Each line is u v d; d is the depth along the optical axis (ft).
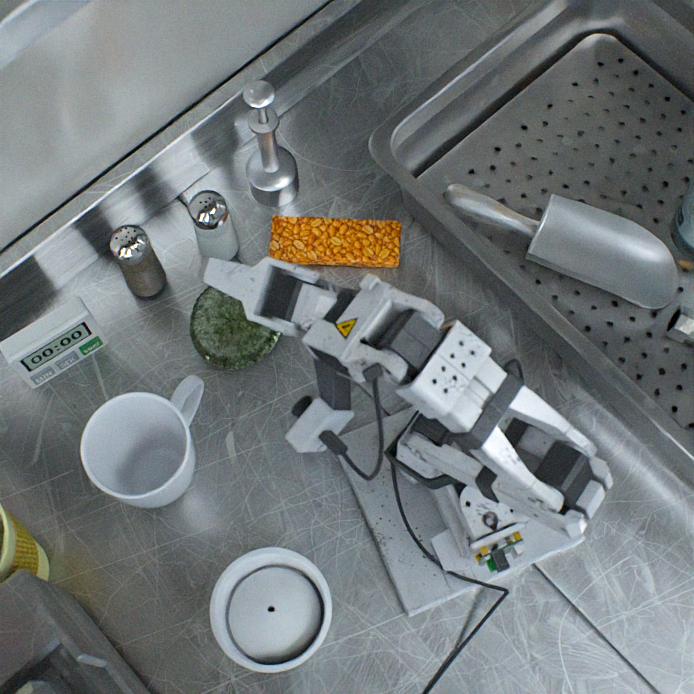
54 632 2.274
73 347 3.002
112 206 3.049
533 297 2.782
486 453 2.168
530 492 2.197
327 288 2.272
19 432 3.025
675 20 3.183
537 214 3.176
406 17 3.490
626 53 3.367
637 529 2.895
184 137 3.055
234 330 3.039
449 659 2.775
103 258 3.210
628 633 2.800
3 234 2.938
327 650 2.801
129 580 2.875
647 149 3.245
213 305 3.068
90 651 2.363
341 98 3.388
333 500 2.939
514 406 2.194
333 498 2.941
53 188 2.947
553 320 2.758
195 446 3.001
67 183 2.977
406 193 3.082
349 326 2.183
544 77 3.342
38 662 2.358
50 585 2.584
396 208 3.248
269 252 3.155
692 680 2.756
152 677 2.786
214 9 2.875
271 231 3.179
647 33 3.294
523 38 3.146
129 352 3.103
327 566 2.877
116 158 3.059
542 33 3.195
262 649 2.596
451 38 3.458
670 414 2.954
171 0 2.719
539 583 2.850
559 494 2.206
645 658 2.778
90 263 3.193
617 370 2.708
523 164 3.236
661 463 2.957
